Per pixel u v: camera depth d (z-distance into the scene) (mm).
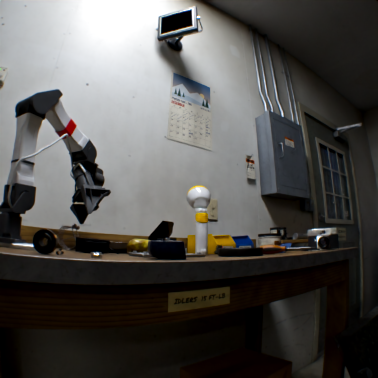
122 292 431
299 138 1701
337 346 731
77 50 1098
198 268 483
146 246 745
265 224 1509
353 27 1786
